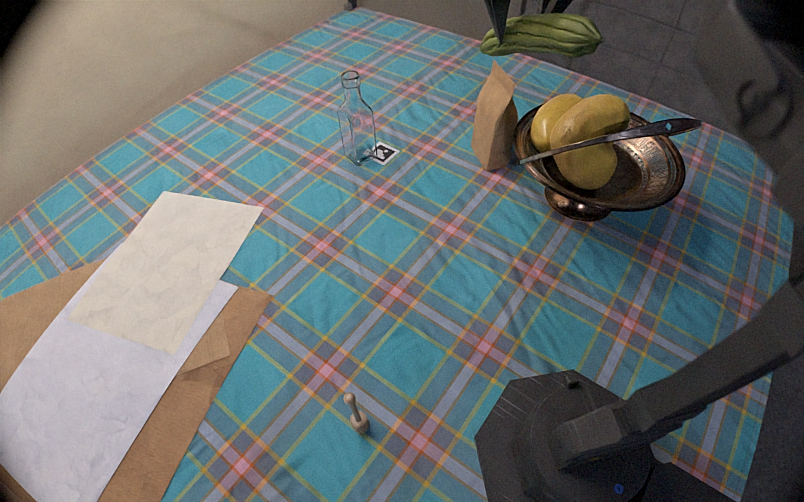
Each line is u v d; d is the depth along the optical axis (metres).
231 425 0.481
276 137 0.802
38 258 0.641
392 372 0.516
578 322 0.551
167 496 0.433
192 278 0.602
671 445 0.452
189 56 0.919
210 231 0.659
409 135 0.794
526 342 0.536
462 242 0.636
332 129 0.811
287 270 0.612
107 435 0.468
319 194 0.705
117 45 0.769
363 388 0.505
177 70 0.913
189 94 0.972
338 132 0.805
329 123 0.823
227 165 0.757
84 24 0.690
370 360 0.526
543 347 0.531
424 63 0.956
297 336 0.549
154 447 0.463
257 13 1.004
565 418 0.398
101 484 0.434
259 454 0.461
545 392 0.487
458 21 1.805
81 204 0.714
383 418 0.484
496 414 0.474
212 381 0.511
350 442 0.468
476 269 0.606
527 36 0.352
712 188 0.699
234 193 0.712
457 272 0.603
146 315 0.565
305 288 0.593
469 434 0.471
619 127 0.541
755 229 0.642
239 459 0.458
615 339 0.535
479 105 0.678
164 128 0.840
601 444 0.295
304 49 1.018
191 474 0.447
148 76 0.862
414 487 0.439
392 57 0.977
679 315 0.552
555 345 0.532
